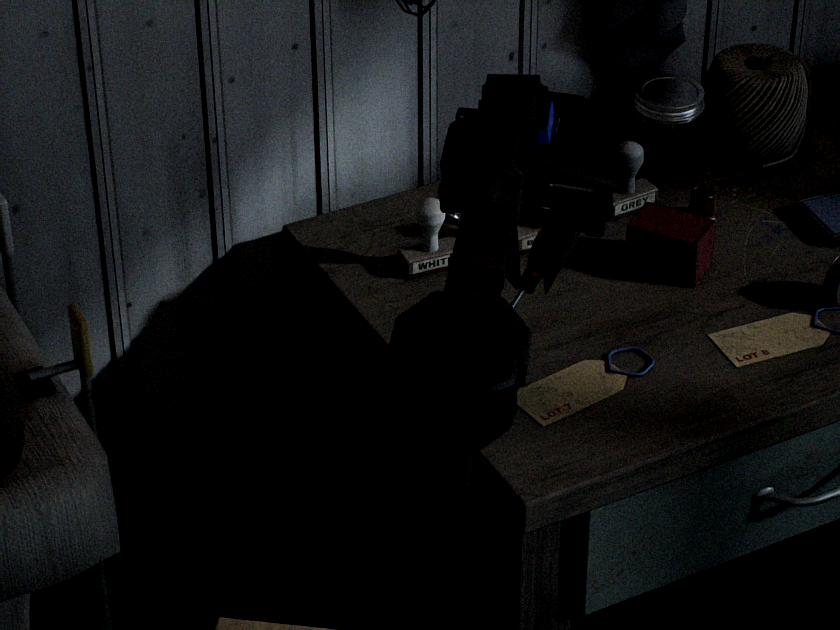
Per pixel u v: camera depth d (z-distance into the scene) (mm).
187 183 2122
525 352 1538
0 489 1516
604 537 1894
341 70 2139
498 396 1499
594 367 1956
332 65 2129
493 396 1499
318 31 2095
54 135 2019
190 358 2242
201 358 2249
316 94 2136
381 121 2197
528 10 2207
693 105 2173
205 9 2020
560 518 1830
